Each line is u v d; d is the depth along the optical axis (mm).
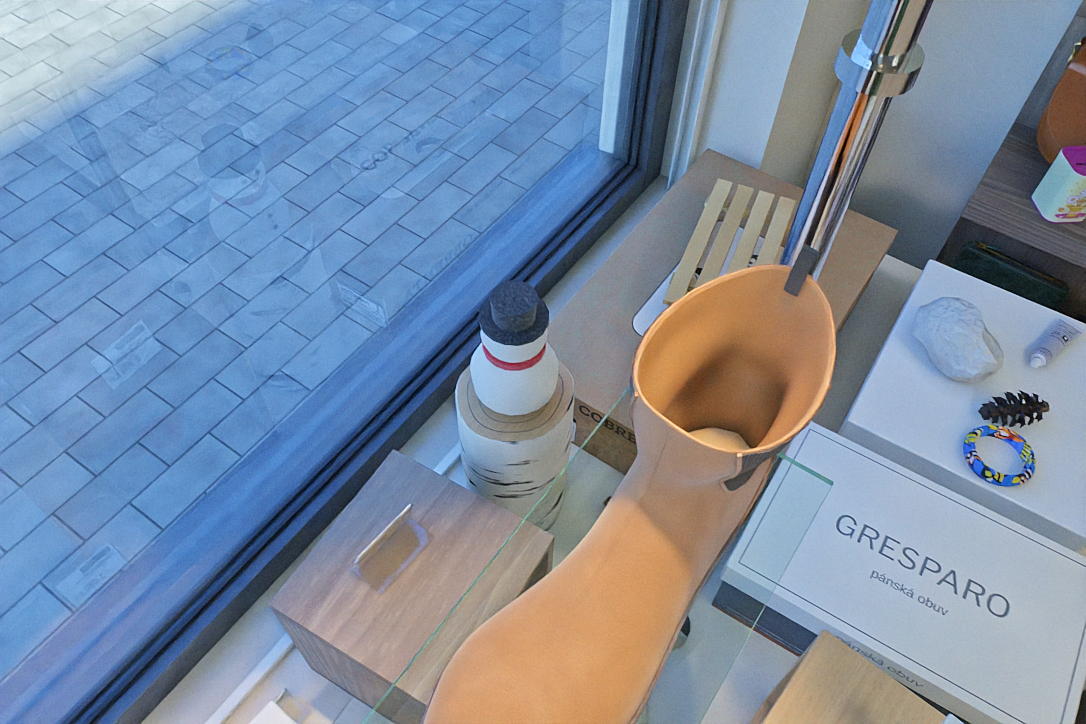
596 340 1093
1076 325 1155
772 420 521
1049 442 1039
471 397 888
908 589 894
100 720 870
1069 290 1448
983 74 1367
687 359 469
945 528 938
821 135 1617
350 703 929
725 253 1089
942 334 1059
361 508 852
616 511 452
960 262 1528
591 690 443
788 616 905
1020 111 1347
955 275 1207
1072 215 1208
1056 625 874
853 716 723
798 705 727
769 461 502
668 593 460
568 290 1304
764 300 459
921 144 1510
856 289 1159
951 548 924
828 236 464
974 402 1073
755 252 1197
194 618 934
